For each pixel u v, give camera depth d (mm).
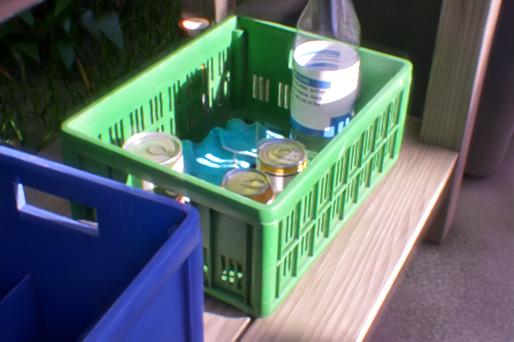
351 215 1029
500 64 1279
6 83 1495
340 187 964
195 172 1068
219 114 1224
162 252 578
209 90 1173
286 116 1221
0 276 787
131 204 643
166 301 614
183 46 1084
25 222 720
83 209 954
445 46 1107
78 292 743
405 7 1301
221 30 1146
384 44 1359
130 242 670
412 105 1402
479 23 1066
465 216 1361
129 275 695
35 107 1441
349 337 870
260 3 1863
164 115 1084
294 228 874
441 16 1087
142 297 553
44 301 777
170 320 632
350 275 953
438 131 1184
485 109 1339
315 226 916
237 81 1219
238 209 802
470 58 1098
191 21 1200
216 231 849
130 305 538
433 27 1298
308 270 959
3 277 785
